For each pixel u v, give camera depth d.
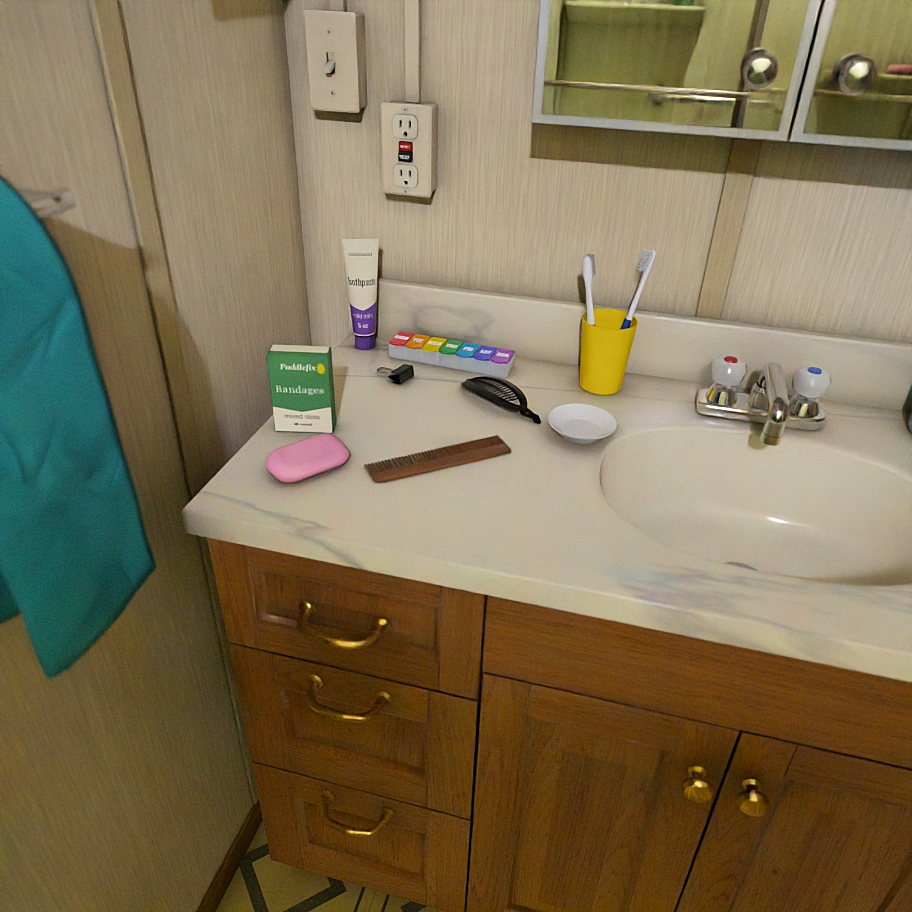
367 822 1.094
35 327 0.527
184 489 0.957
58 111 0.661
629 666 0.788
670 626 0.717
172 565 0.959
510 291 1.121
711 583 0.732
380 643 0.878
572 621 0.776
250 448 0.910
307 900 1.266
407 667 0.881
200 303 0.923
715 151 0.953
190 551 0.995
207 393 0.972
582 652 0.795
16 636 0.716
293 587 0.867
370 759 1.008
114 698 0.885
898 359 0.999
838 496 0.965
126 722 0.917
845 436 0.971
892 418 1.014
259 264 1.047
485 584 0.750
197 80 0.844
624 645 0.774
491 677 0.852
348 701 0.945
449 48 0.970
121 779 0.927
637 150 0.976
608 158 0.990
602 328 0.987
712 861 0.924
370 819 1.091
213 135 0.891
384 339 1.180
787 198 0.960
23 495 0.534
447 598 0.805
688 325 1.048
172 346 0.871
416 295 1.131
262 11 0.949
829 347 1.014
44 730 0.776
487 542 0.775
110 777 0.904
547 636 0.796
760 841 0.891
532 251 1.081
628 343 1.006
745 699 0.770
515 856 1.039
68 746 0.818
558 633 0.790
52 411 0.549
